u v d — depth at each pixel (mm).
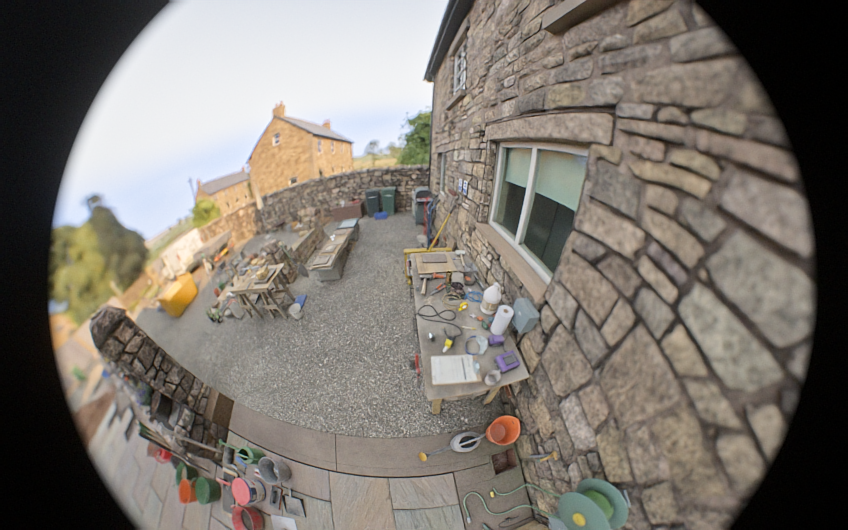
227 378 1133
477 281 1904
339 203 5876
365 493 724
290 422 1123
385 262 3636
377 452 1126
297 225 5655
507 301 1619
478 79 1169
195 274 2989
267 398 1232
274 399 1263
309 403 1390
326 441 1095
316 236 4214
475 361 1197
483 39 597
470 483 883
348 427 1286
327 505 488
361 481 828
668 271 230
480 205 2008
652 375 244
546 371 1025
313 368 1751
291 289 2837
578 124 454
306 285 2966
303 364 1763
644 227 322
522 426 1144
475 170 1968
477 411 1535
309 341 2050
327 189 5413
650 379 248
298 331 2148
